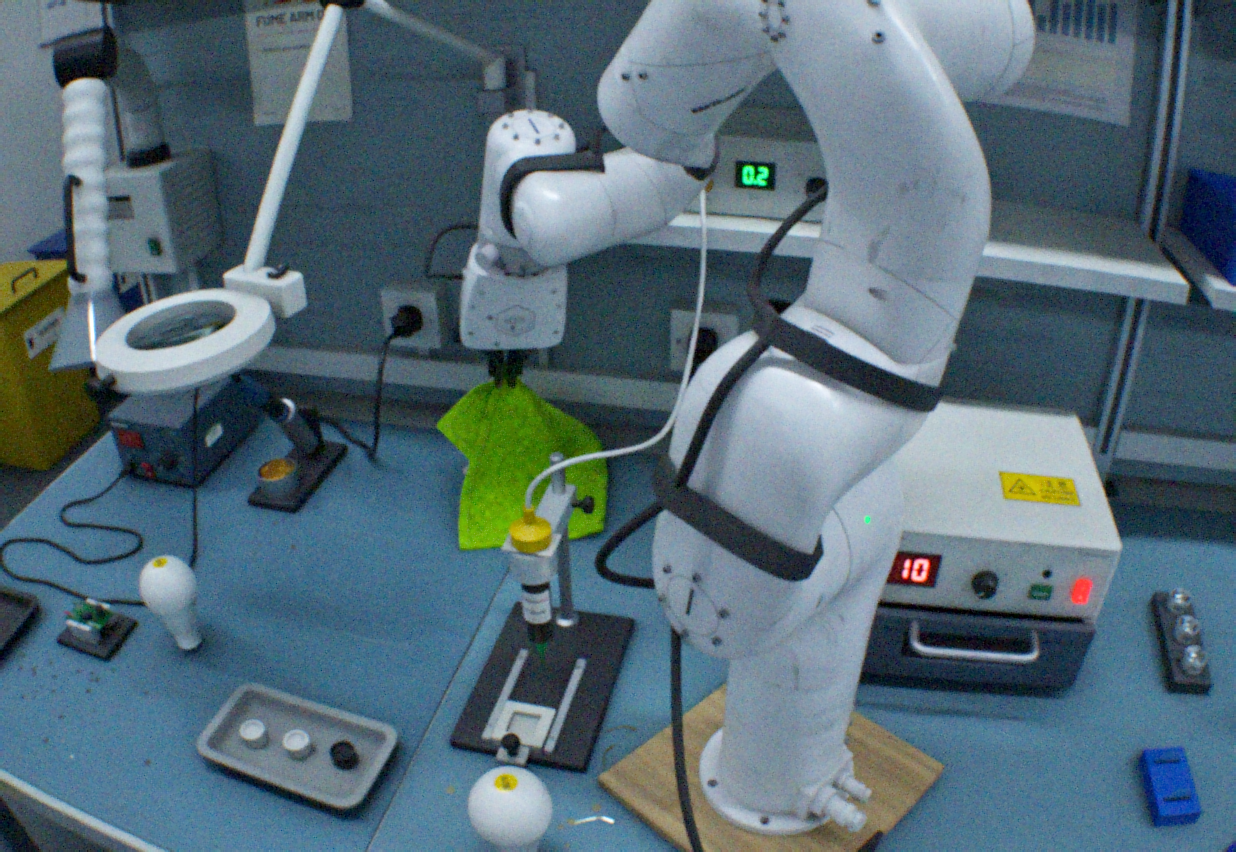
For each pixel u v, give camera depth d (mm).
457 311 1149
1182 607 818
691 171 678
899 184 394
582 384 1137
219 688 801
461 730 758
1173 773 651
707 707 776
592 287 1091
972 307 991
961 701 778
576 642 854
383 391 1238
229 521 1033
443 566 967
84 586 919
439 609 908
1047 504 742
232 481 1106
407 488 1093
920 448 825
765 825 653
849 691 609
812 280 470
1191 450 980
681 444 466
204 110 1082
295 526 1027
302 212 1127
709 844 651
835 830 654
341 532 1018
